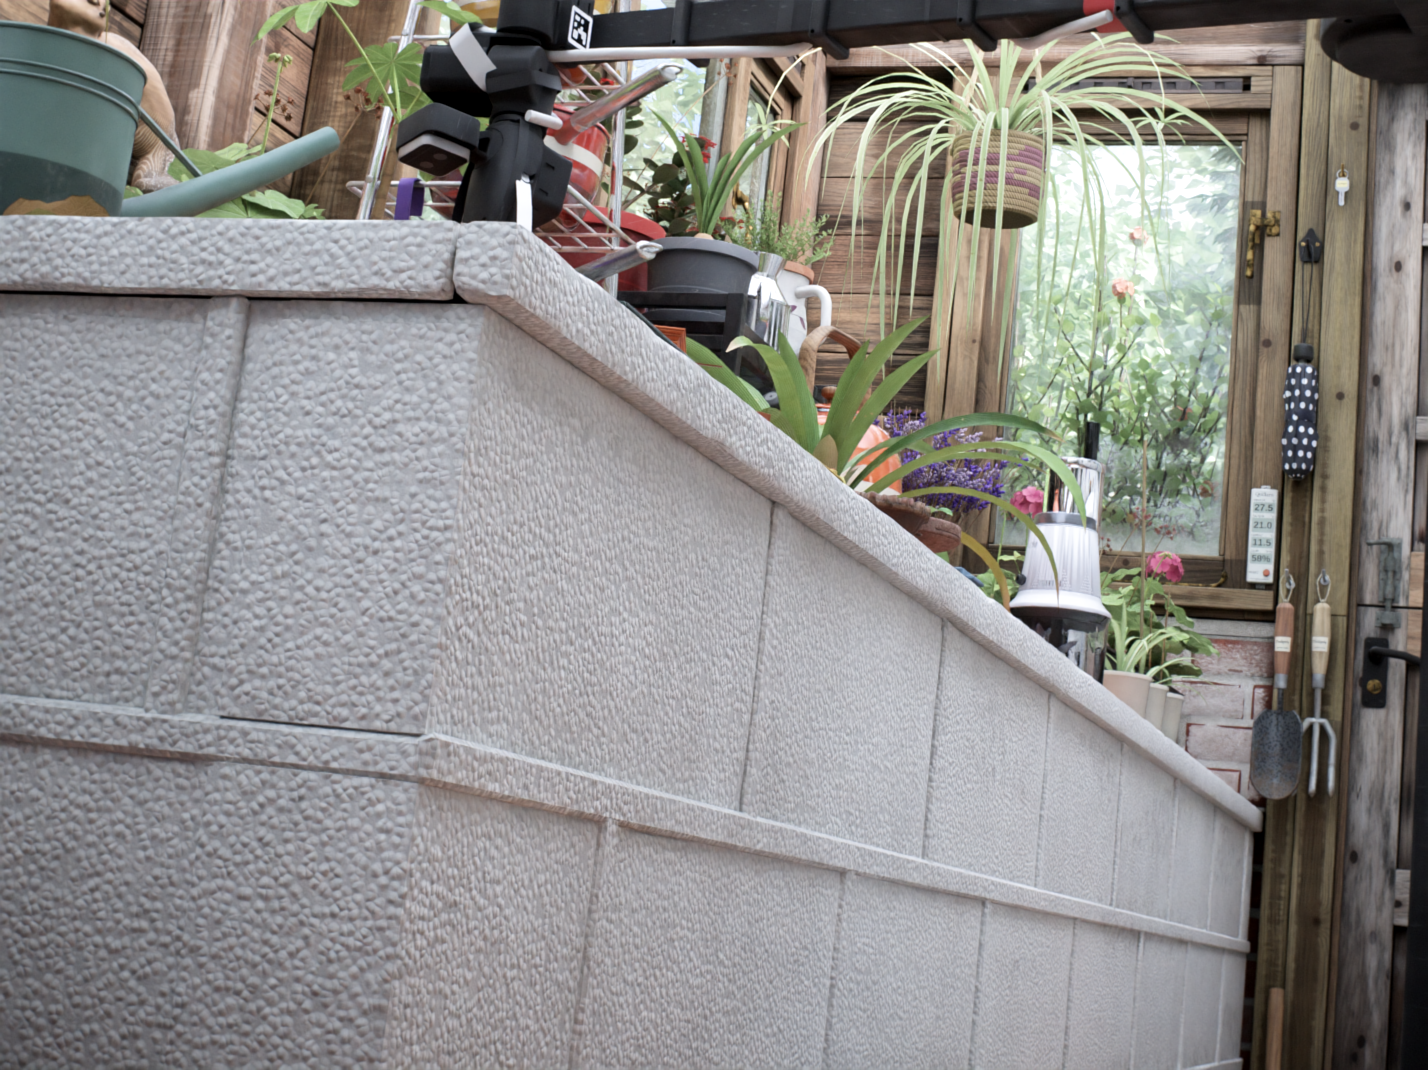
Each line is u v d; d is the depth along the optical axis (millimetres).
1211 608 4170
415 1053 967
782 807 1442
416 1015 968
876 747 1648
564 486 1106
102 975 990
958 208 3686
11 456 1076
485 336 1020
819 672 1511
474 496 1012
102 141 1214
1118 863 2636
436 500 1000
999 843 2047
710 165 4163
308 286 1039
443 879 990
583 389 1130
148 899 994
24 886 1013
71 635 1040
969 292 3509
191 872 991
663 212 3214
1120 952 2704
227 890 979
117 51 1223
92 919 999
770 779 1418
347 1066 942
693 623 1282
